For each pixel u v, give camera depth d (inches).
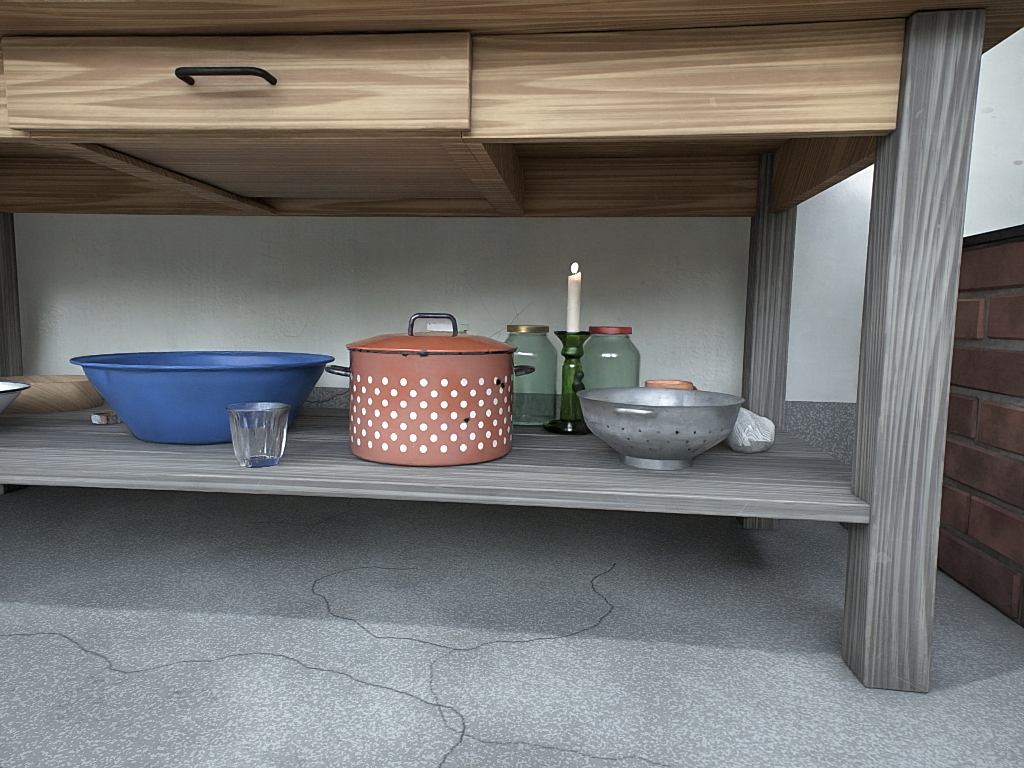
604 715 28.46
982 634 36.98
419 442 36.27
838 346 56.93
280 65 31.27
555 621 37.01
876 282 30.72
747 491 32.70
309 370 43.82
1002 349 40.19
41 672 31.52
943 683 31.86
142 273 63.10
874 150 33.41
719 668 32.49
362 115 31.07
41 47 32.43
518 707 28.90
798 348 57.30
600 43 30.36
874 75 29.27
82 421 50.06
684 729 27.66
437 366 35.95
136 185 58.05
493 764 25.28
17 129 33.18
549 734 27.11
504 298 59.63
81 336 64.33
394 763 25.27
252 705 28.86
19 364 62.20
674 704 29.39
